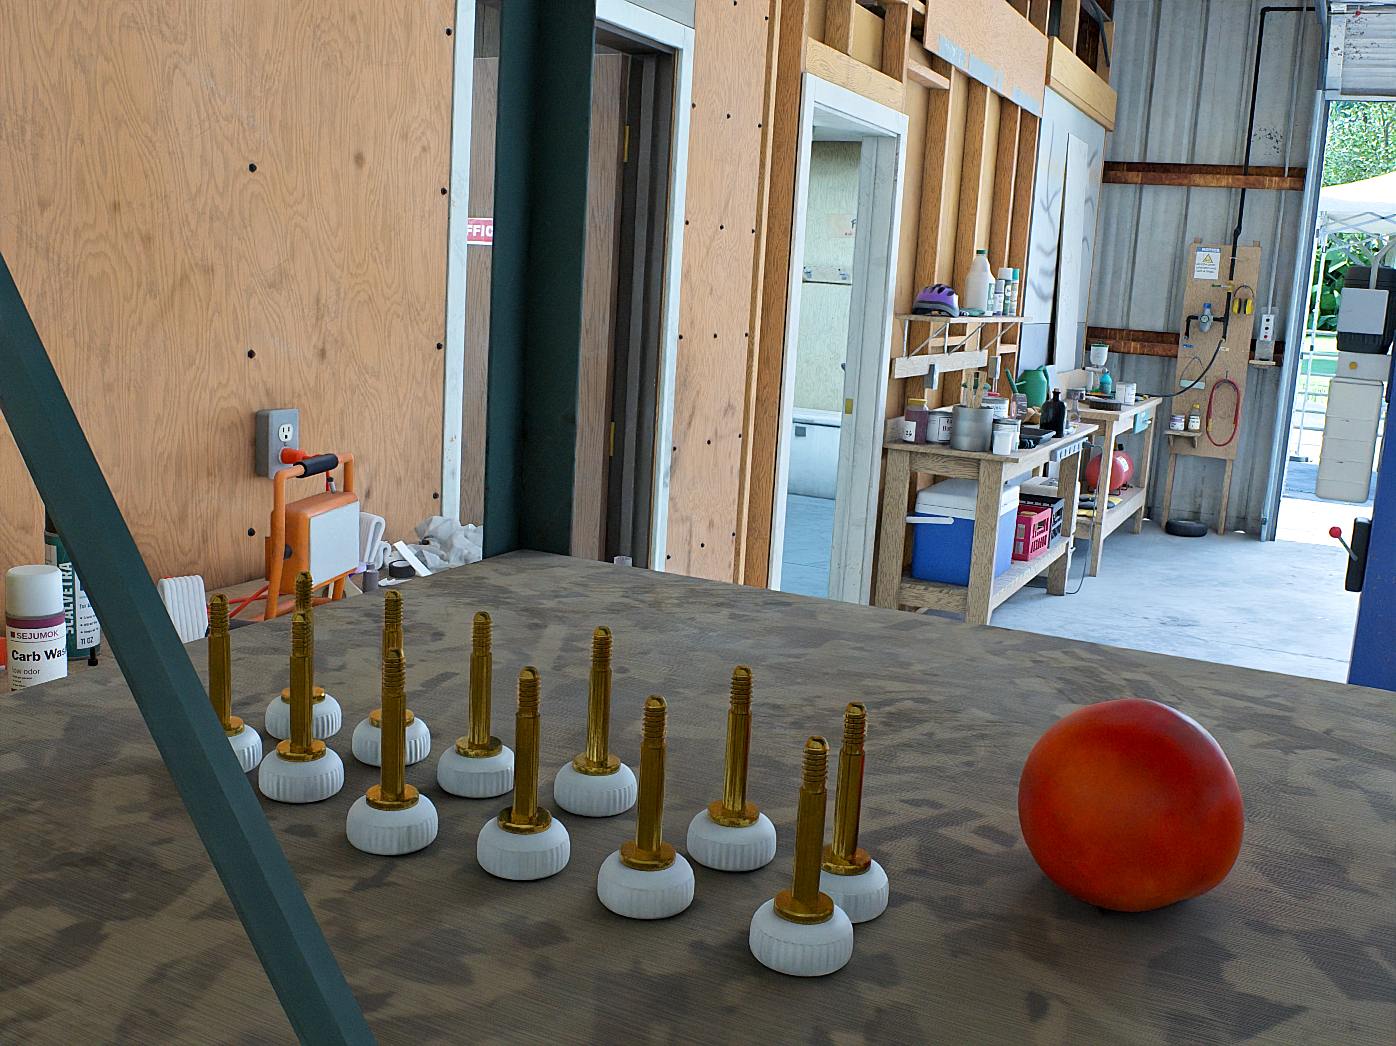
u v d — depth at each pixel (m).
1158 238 8.925
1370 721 0.512
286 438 2.279
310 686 0.381
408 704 0.469
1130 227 9.014
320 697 0.430
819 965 0.299
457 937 0.309
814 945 0.298
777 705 0.492
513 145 0.687
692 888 0.330
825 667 0.544
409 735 0.410
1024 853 0.374
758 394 4.357
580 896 0.333
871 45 4.919
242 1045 0.260
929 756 0.448
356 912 0.317
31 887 0.318
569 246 0.703
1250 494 8.907
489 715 0.394
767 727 0.468
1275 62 8.458
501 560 0.703
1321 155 8.252
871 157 5.060
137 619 0.156
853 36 4.746
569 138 0.695
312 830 0.361
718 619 0.610
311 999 0.152
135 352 2.012
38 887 0.318
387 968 0.293
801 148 4.183
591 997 0.287
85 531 0.157
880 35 4.990
